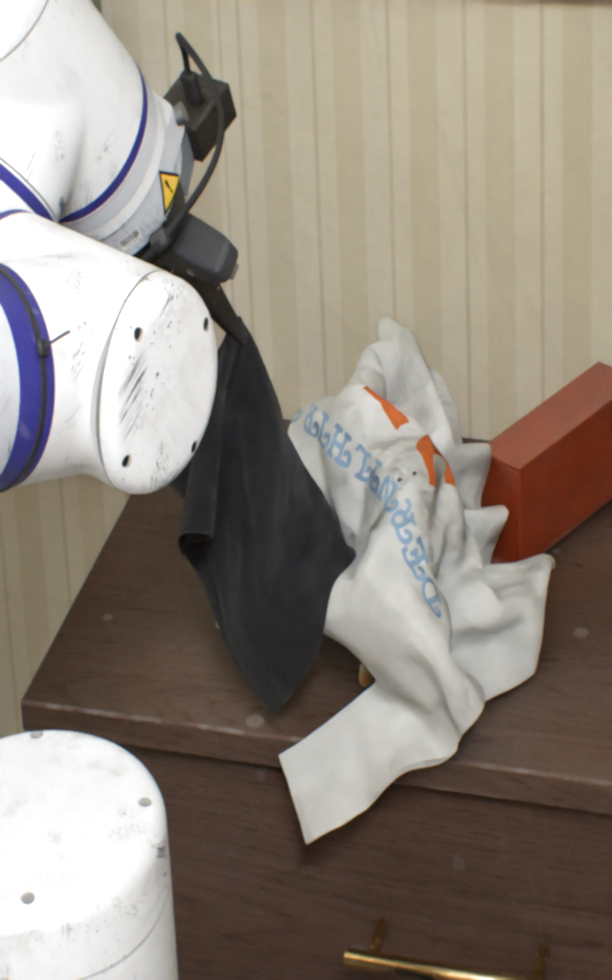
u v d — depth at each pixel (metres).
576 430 2.028
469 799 1.860
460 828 1.871
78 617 2.011
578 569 2.023
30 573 2.379
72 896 1.395
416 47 2.082
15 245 1.459
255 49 2.122
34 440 1.366
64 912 1.391
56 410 1.371
